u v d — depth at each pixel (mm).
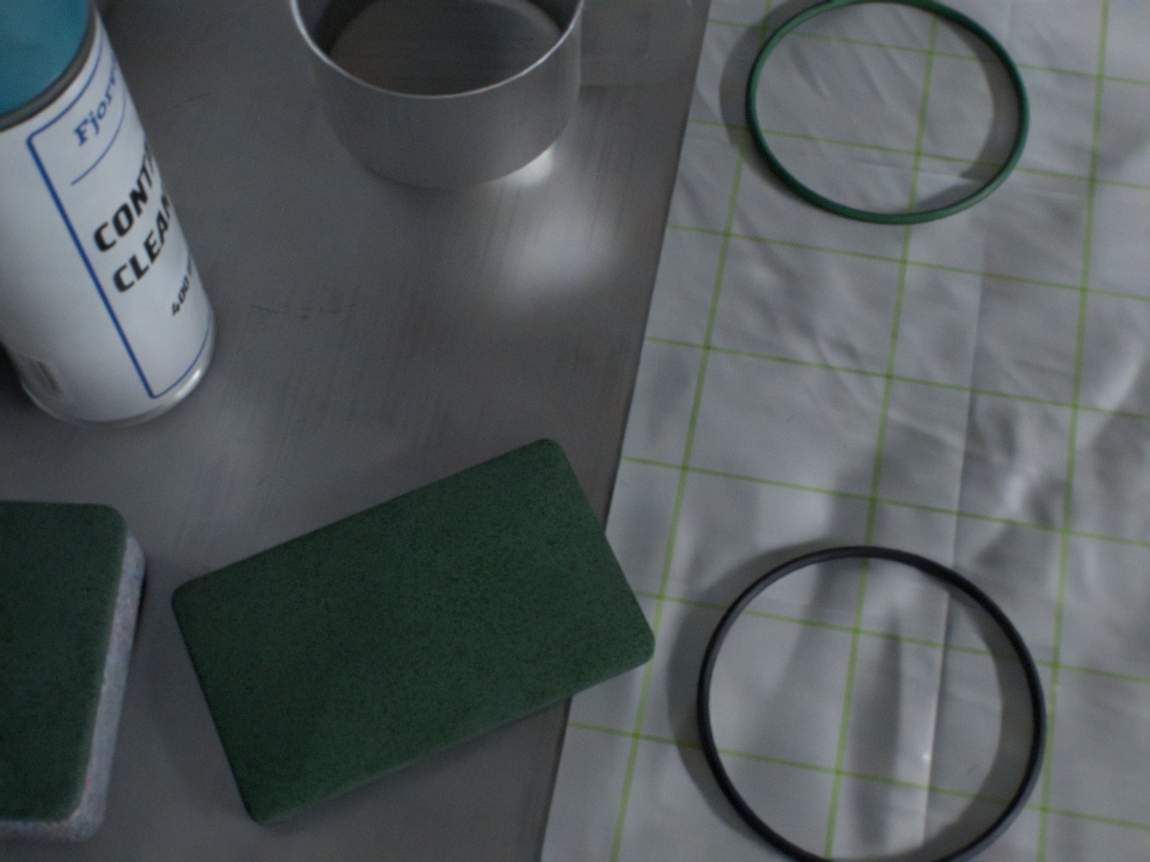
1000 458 571
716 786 525
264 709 527
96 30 453
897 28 647
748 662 542
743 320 594
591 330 594
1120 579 552
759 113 631
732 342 590
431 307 598
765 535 560
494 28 648
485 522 552
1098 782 524
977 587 547
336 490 569
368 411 581
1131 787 524
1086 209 612
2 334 535
